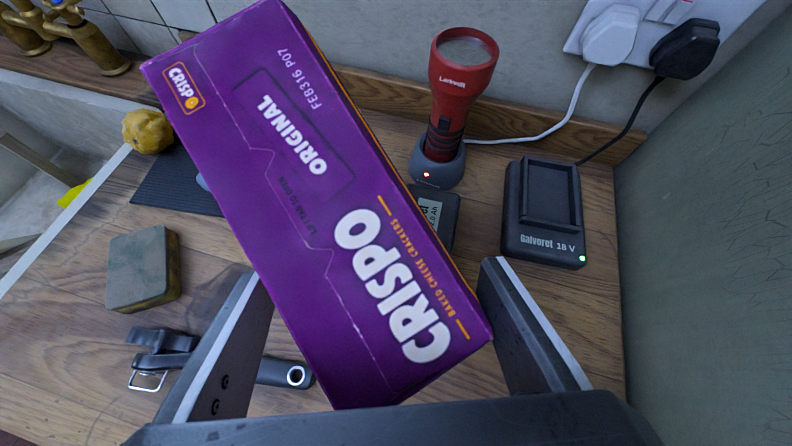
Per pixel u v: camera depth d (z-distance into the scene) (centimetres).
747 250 26.5
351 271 10.9
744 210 27.7
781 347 22.4
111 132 62.2
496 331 10.9
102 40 52.5
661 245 36.1
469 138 51.2
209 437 5.5
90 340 35.7
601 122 44.0
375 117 52.9
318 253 11.1
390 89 48.3
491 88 45.2
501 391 34.2
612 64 33.9
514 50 39.6
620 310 38.7
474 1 36.1
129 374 34.2
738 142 30.0
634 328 36.8
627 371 36.1
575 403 5.9
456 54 30.6
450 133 37.8
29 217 68.6
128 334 33.8
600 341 36.9
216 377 8.1
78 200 45.6
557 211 41.6
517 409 5.8
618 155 46.7
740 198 28.3
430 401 33.6
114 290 35.3
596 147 46.6
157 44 56.1
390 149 49.8
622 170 47.8
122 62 56.4
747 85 30.6
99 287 38.6
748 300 25.4
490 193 46.3
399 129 51.8
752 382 23.6
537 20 35.9
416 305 10.8
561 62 39.2
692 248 31.9
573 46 36.3
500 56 40.8
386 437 5.5
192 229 42.5
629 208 43.7
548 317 38.1
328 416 5.8
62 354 35.0
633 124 43.7
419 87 46.6
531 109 44.9
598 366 35.6
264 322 11.6
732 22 30.3
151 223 42.8
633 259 40.1
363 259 10.9
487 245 42.3
